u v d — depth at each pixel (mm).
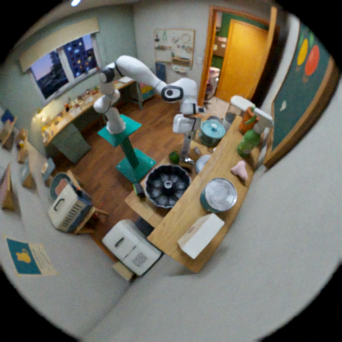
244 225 196
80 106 1286
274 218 122
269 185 193
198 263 213
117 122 981
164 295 208
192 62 1487
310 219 54
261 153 345
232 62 1712
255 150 361
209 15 617
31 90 696
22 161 717
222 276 128
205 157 800
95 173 1687
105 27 883
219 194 244
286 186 132
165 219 266
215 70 1980
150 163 1751
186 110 544
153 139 1982
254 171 322
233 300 65
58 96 1227
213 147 910
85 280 475
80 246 831
